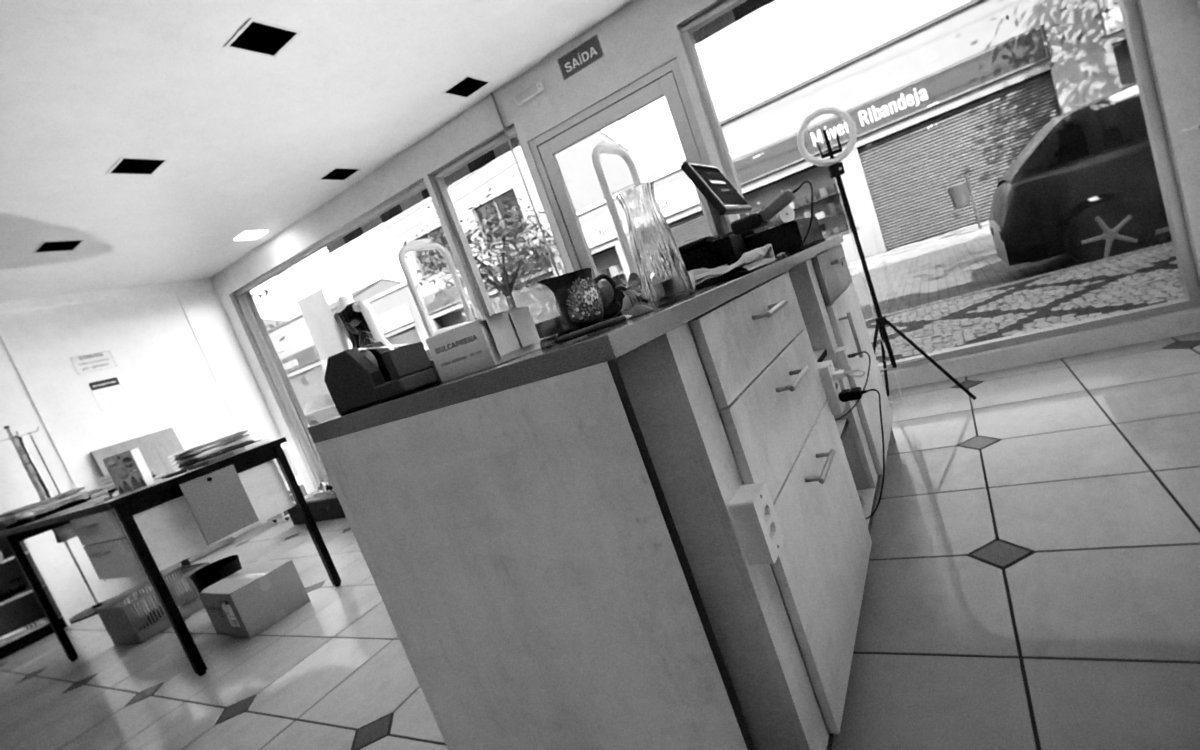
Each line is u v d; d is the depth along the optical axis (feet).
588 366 2.168
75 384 15.662
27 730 8.278
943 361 9.904
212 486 8.597
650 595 2.338
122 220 12.456
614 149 7.397
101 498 9.497
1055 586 4.336
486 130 12.724
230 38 7.893
